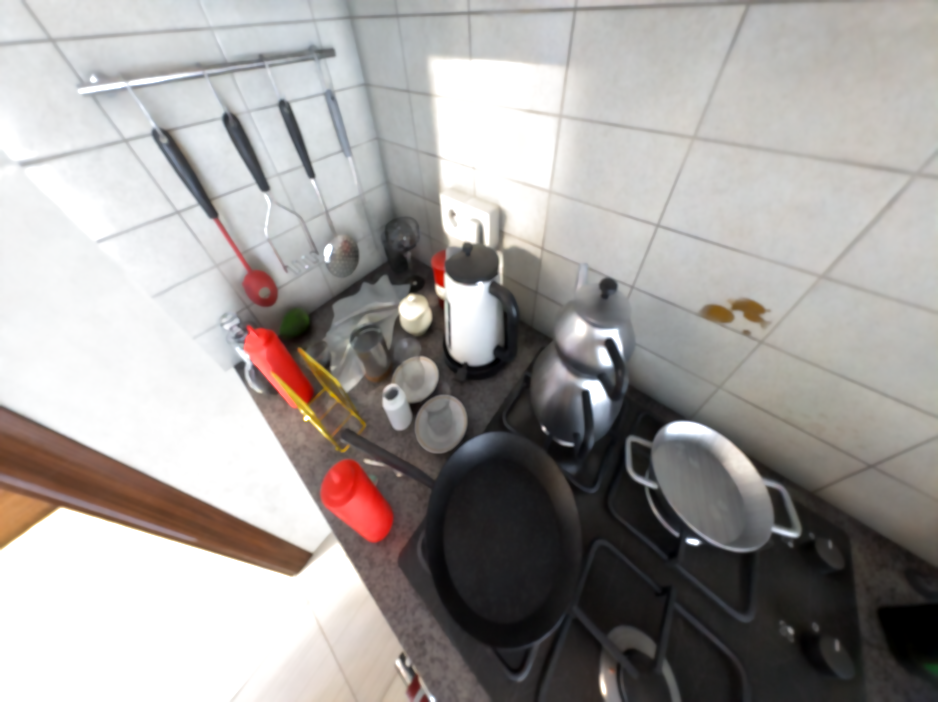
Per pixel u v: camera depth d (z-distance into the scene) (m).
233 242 0.553
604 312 0.359
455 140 0.593
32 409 0.472
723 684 0.341
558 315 0.421
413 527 0.462
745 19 0.280
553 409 0.451
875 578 0.401
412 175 0.745
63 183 0.413
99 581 1.198
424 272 0.903
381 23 0.569
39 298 0.437
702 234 0.392
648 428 0.545
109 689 1.002
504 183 0.566
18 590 1.189
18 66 0.357
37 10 0.354
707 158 0.350
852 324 0.338
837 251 0.317
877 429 0.372
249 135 0.556
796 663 0.350
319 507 0.486
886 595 0.390
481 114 0.524
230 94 0.515
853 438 0.394
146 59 0.430
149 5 0.415
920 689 0.337
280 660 1.031
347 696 0.971
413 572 0.420
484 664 0.359
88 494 0.558
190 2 0.443
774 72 0.285
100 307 0.490
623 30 0.342
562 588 0.347
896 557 0.415
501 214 0.611
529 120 0.471
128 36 0.411
